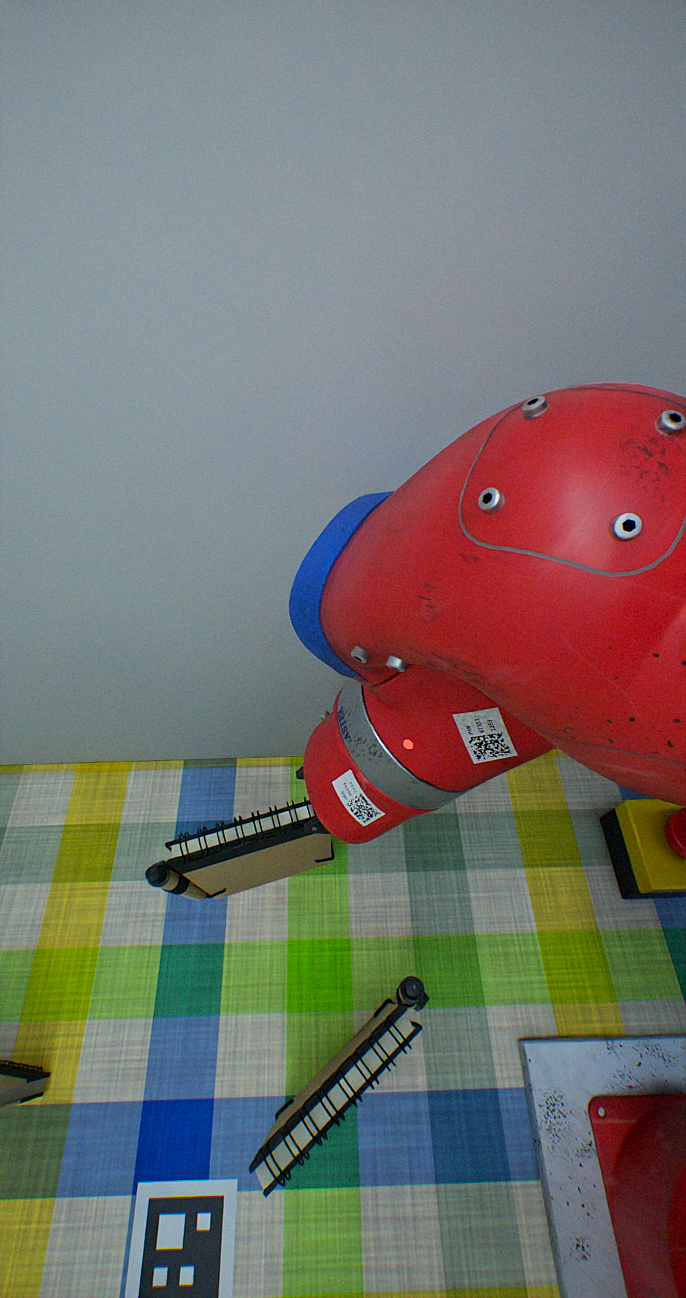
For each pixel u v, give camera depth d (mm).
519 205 159
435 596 128
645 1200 314
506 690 130
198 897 422
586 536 103
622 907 453
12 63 132
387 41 131
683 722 109
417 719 225
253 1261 347
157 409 211
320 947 439
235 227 162
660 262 173
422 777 238
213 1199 362
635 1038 395
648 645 108
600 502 102
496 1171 369
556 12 128
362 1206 360
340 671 232
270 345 191
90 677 384
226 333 187
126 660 366
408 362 198
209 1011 417
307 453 230
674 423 102
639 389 113
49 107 139
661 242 168
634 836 433
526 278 176
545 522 106
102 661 367
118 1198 363
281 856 395
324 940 442
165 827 489
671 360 200
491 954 436
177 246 165
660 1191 306
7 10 125
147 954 437
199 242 165
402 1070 397
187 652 360
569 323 188
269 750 509
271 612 325
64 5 125
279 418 216
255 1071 398
